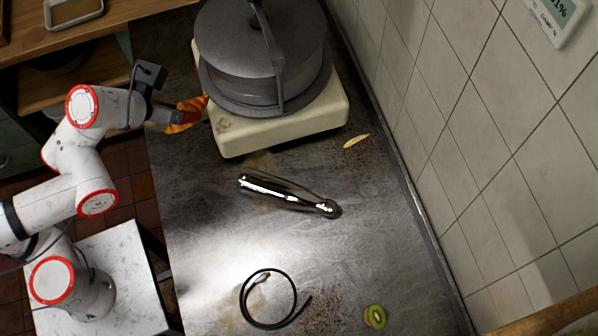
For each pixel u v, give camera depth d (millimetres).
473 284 957
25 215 733
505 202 734
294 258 1141
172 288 1951
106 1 1518
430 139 975
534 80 569
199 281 1120
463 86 764
